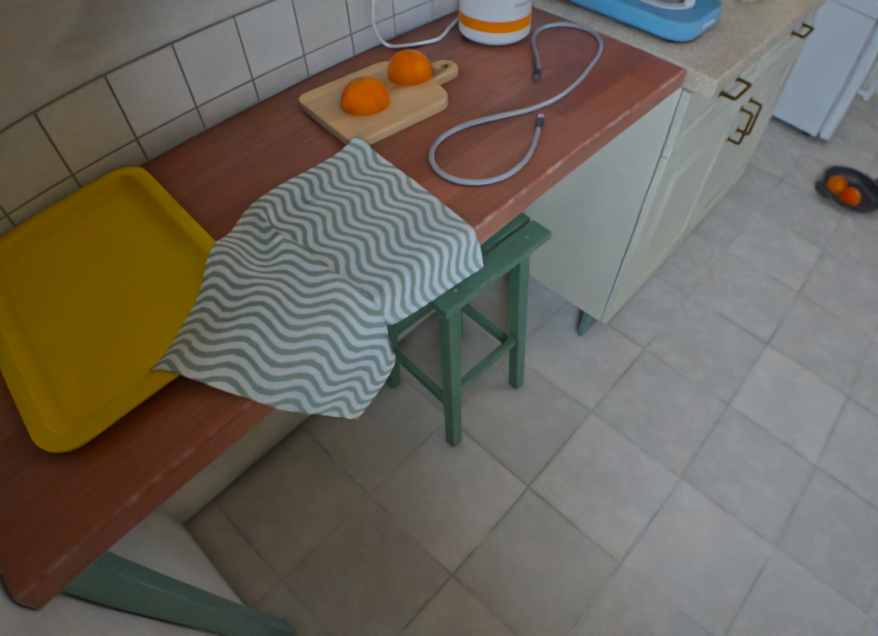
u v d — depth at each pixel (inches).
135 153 27.26
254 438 52.39
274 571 48.74
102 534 17.05
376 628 46.27
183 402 19.71
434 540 50.95
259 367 20.34
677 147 41.63
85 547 16.68
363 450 56.08
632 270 54.88
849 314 68.66
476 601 47.87
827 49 80.15
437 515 52.35
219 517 51.44
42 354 20.55
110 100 24.56
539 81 33.48
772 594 48.32
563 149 29.30
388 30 35.81
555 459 56.04
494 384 61.11
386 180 27.31
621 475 55.19
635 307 68.23
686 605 47.85
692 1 37.65
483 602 47.83
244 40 28.34
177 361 19.71
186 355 19.88
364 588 48.22
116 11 22.43
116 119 25.37
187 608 27.78
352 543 50.55
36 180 23.77
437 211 26.00
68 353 20.62
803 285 71.39
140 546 33.79
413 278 23.66
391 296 23.07
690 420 59.06
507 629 46.54
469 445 56.71
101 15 21.99
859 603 47.56
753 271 72.55
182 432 19.00
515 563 49.91
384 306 22.93
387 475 54.57
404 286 23.42
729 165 64.79
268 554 49.62
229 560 49.10
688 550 50.82
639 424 58.64
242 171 27.65
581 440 57.37
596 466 55.70
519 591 48.46
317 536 50.81
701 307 68.53
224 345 20.27
